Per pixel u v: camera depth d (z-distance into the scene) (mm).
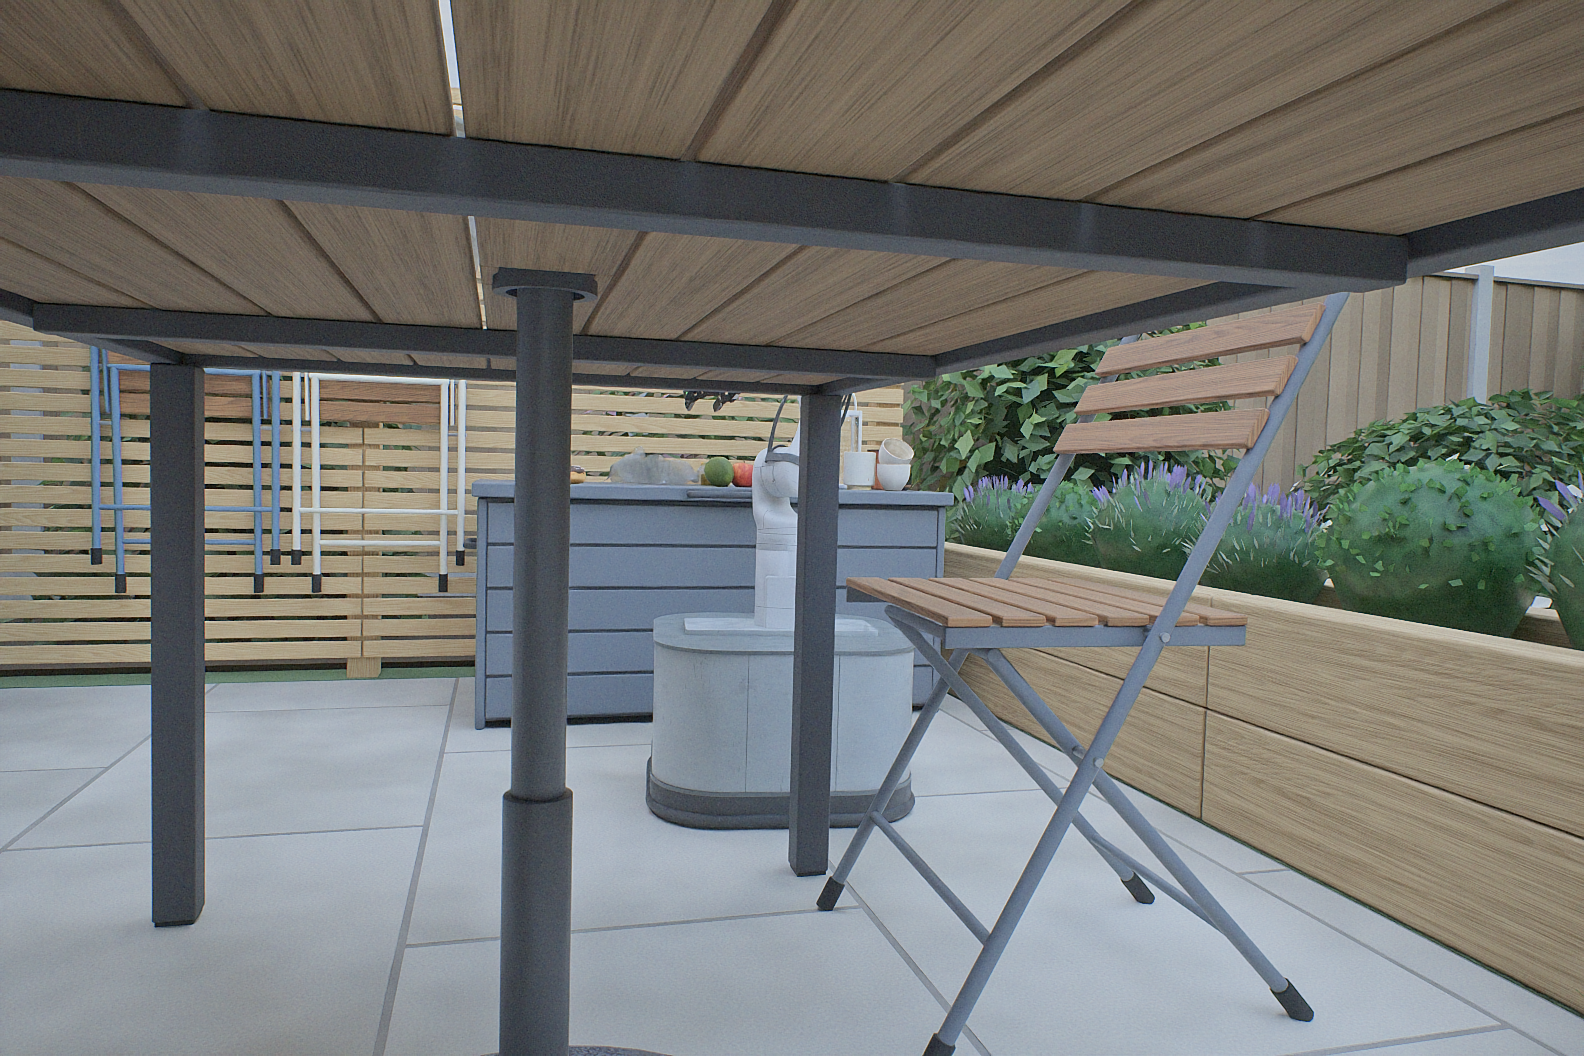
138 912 1360
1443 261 526
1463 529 1561
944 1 285
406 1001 1153
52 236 623
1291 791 1628
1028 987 1223
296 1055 1043
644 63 334
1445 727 1364
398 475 2854
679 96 362
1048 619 1068
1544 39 298
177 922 1324
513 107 378
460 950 1278
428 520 2880
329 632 2828
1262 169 428
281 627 2796
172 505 1294
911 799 1845
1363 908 1479
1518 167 416
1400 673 1434
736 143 412
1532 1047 1120
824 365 1077
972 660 2732
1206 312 701
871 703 1759
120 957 1237
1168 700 1930
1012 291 720
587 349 1014
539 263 666
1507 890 1278
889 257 619
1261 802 1691
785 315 857
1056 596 1229
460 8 297
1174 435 1192
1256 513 2022
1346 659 1525
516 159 416
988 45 313
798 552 1544
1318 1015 1176
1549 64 316
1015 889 1041
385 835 1665
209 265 703
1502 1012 1194
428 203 419
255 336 937
